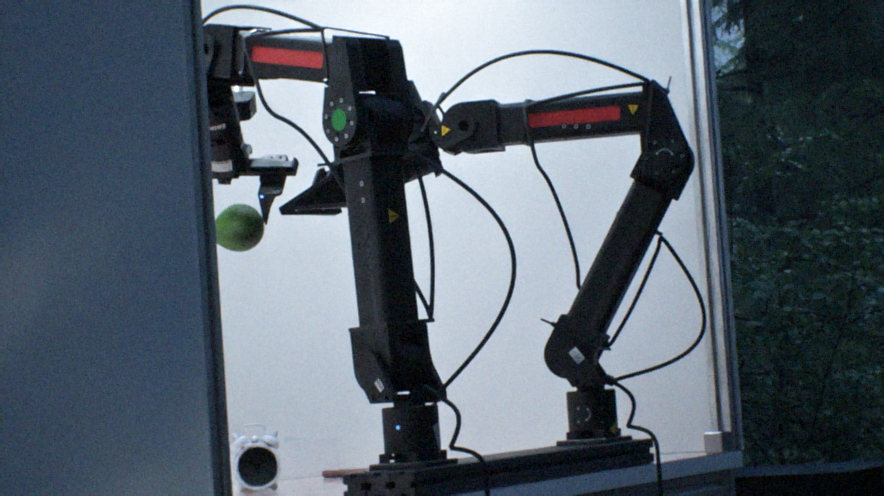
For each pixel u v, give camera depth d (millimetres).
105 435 2181
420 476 2459
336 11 3488
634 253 2880
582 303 2890
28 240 2229
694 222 3194
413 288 2558
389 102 2570
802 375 12039
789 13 21260
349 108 2537
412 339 2556
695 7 3164
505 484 2614
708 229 3158
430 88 3405
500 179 3345
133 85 2169
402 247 2555
